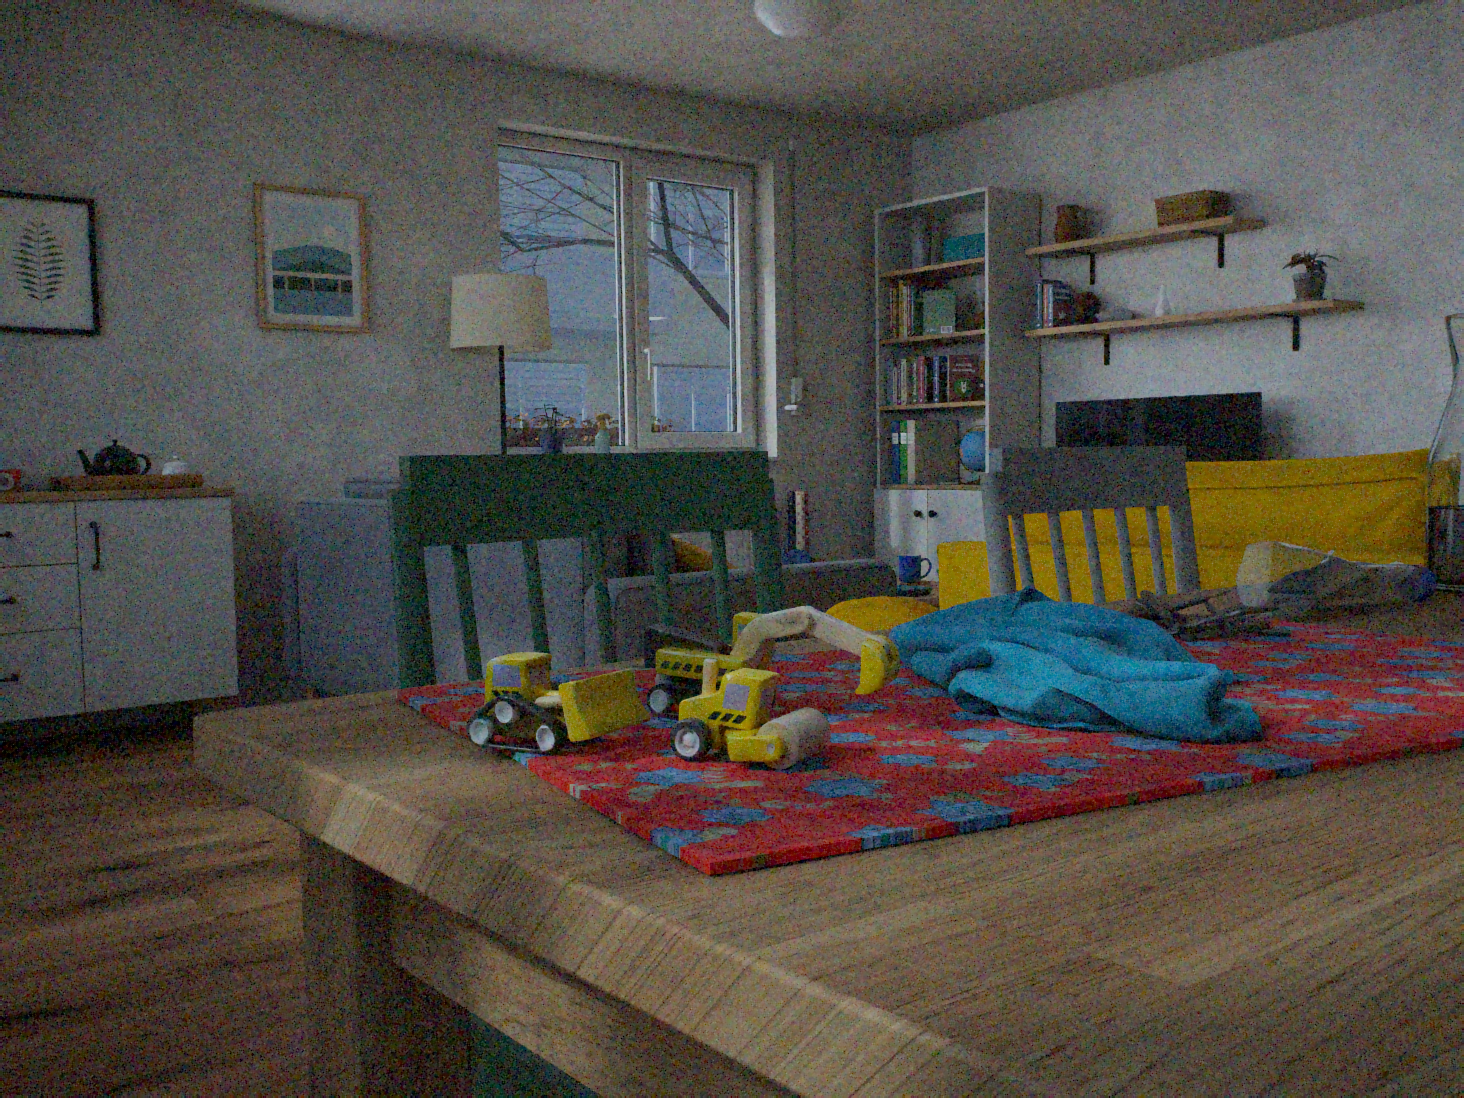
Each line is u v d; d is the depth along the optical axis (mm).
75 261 4518
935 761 585
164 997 2298
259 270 4876
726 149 6136
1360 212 5098
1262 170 5391
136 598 4296
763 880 439
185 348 4757
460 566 1190
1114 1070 300
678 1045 510
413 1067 721
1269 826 492
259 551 4946
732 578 3294
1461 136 4805
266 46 4879
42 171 4459
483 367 5455
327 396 5073
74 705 4200
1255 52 5387
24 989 2343
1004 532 1558
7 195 4379
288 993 2307
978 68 5637
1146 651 774
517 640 3418
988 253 6034
